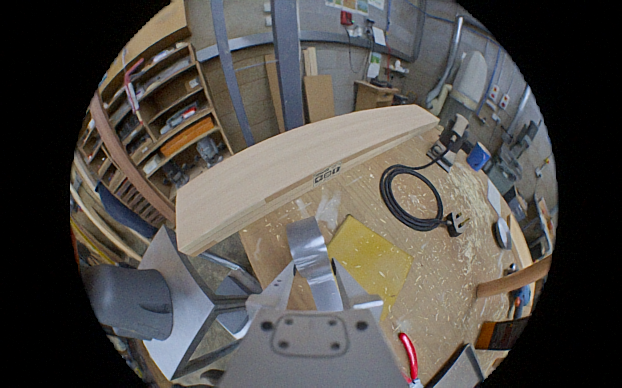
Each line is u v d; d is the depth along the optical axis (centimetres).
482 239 19.3
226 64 46.1
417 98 177.3
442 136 32.1
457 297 14.4
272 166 24.9
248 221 23.0
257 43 61.9
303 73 110.6
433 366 8.0
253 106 113.5
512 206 67.1
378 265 19.7
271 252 21.3
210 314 22.7
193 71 55.3
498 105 52.2
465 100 83.9
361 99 155.4
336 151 26.9
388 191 26.4
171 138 66.9
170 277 25.1
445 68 88.2
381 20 70.3
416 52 113.3
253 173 24.2
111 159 28.0
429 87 143.8
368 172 29.9
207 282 89.8
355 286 10.1
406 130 33.5
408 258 19.9
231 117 108.8
